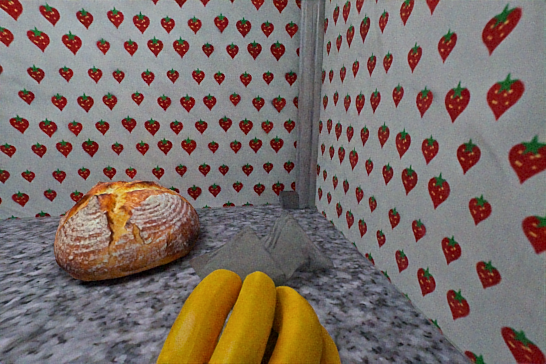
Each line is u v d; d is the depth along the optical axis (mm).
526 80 227
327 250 504
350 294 388
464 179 281
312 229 588
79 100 596
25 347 309
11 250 505
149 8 575
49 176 624
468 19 272
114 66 591
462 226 286
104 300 375
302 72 629
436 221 320
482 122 260
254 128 672
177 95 625
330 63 581
